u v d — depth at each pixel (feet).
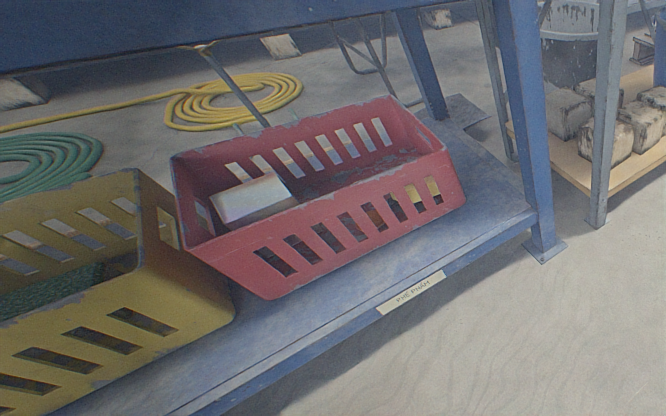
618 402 2.163
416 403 2.102
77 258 1.871
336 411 2.050
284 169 2.319
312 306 1.890
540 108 1.920
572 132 3.373
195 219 1.688
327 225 1.835
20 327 1.244
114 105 4.156
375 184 1.893
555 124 3.349
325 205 1.766
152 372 1.616
